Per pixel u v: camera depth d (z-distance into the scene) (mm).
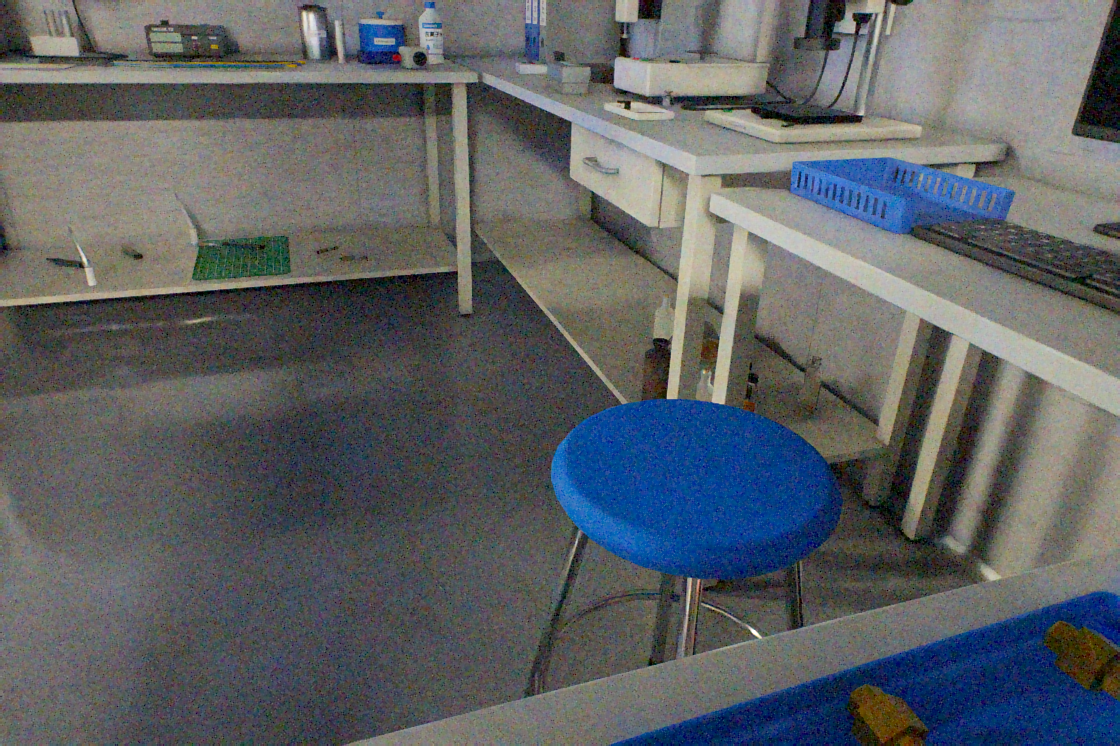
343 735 1173
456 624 1384
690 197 1273
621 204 1519
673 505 794
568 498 816
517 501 1724
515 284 3013
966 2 1424
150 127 2685
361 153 2944
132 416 2016
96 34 2525
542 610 1421
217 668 1282
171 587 1450
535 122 3108
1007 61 1359
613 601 1162
